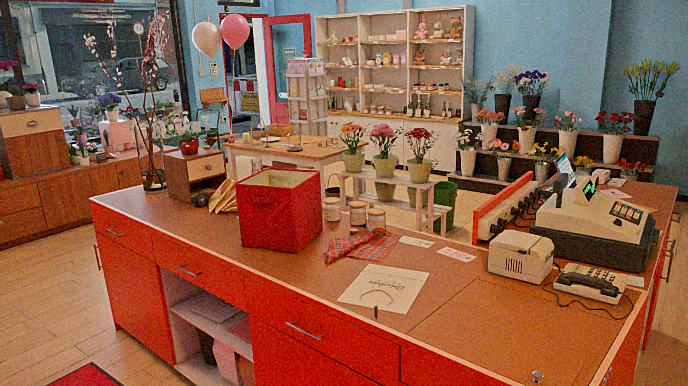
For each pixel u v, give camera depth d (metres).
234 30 4.515
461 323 1.459
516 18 5.631
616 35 5.066
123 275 2.762
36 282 3.794
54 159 4.793
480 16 5.876
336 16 6.819
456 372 1.297
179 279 2.529
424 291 1.653
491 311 1.516
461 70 6.191
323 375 1.704
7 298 3.554
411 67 6.311
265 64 7.969
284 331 1.798
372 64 6.757
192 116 7.064
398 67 6.426
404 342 1.399
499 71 5.913
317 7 7.296
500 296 1.602
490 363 1.273
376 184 4.412
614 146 4.862
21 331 3.121
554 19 5.389
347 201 4.788
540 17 5.471
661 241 1.971
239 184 1.971
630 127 5.213
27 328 3.154
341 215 2.408
